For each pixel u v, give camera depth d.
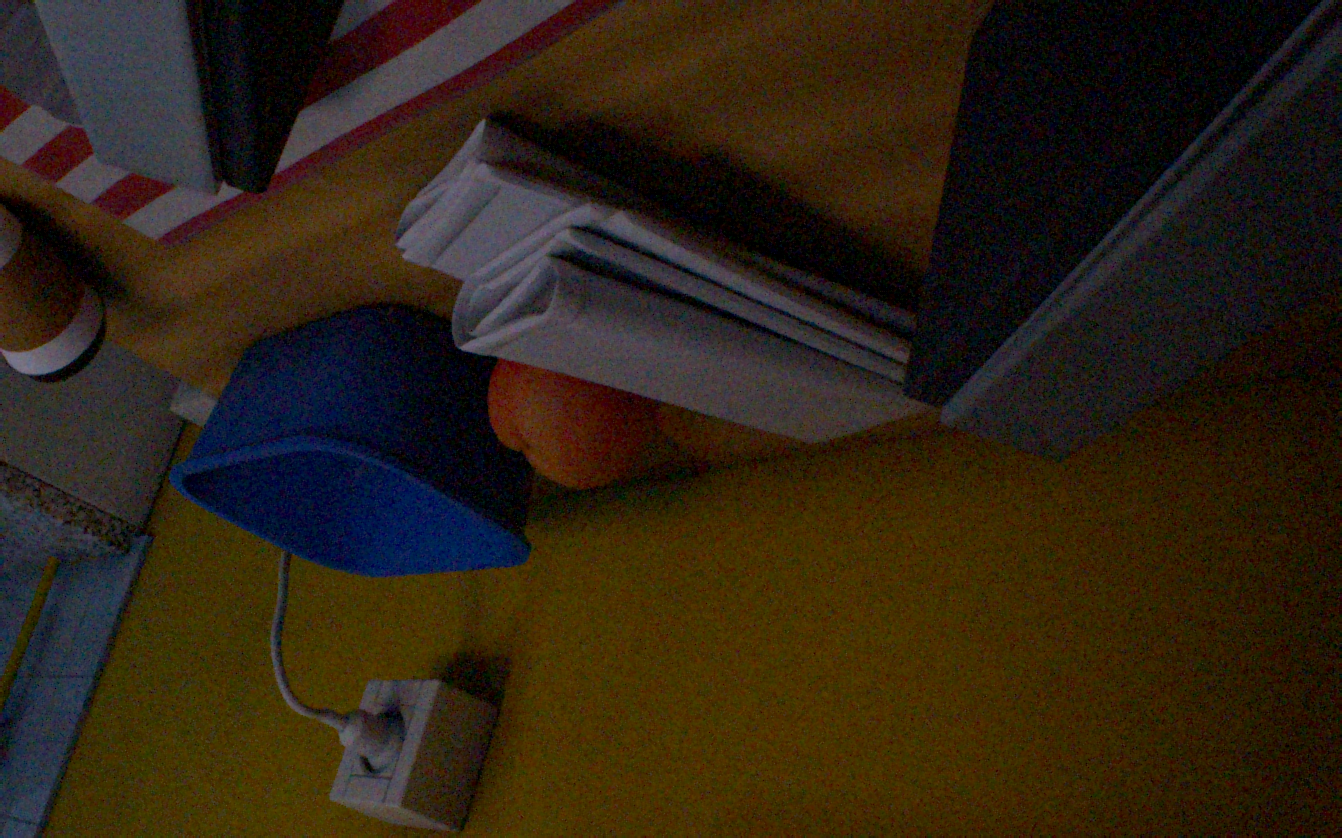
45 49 0.643
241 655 1.269
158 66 0.057
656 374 0.668
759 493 0.837
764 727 0.758
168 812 1.254
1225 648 0.566
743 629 0.801
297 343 0.850
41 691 1.596
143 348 0.979
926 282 0.065
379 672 1.081
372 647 1.103
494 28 0.553
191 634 1.368
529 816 0.878
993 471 0.705
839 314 0.601
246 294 0.852
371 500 0.966
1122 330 0.052
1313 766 0.515
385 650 1.087
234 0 0.053
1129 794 0.575
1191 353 0.052
